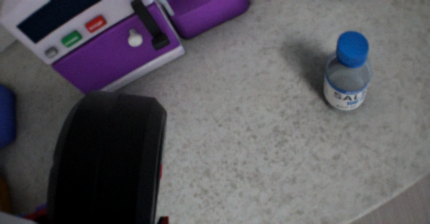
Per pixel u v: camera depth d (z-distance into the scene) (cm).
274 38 40.8
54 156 10.0
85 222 9.2
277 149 34.9
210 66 41.5
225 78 40.2
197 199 34.9
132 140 10.6
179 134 38.7
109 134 10.5
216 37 43.2
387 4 38.6
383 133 32.3
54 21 30.0
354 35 26.7
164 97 41.4
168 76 42.6
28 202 40.5
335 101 32.6
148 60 41.3
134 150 10.4
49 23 29.9
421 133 31.0
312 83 36.9
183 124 39.1
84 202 9.3
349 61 26.7
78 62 36.4
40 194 40.5
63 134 10.4
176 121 39.5
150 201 10.1
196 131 38.3
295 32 40.4
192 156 37.1
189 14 39.8
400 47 35.7
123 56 38.9
